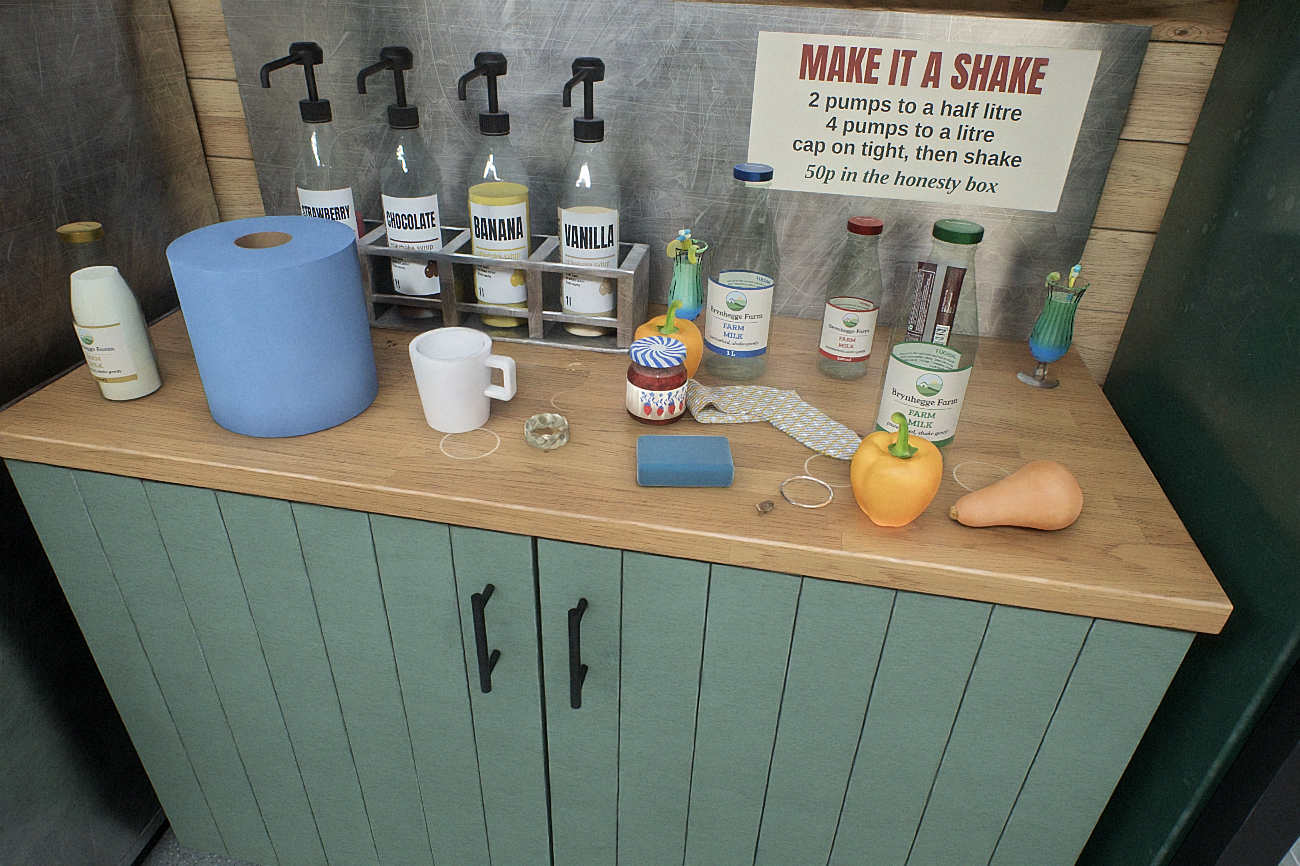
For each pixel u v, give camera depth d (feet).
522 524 2.685
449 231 3.893
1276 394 2.541
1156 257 3.498
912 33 3.341
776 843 3.351
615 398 3.291
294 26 3.790
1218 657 2.677
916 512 2.523
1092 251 3.716
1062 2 3.116
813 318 4.045
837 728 2.942
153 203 3.929
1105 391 3.869
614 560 2.733
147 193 3.884
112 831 4.155
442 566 2.898
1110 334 3.891
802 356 3.679
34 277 3.347
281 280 2.686
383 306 3.873
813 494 2.761
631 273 3.459
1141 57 3.232
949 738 2.873
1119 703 2.643
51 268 3.421
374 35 3.744
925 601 2.579
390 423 3.071
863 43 3.391
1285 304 2.550
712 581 2.700
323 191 3.594
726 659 2.870
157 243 3.986
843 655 2.758
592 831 3.549
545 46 3.632
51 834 3.770
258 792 3.903
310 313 2.794
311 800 3.849
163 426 3.003
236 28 3.844
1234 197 2.925
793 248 3.886
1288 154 2.626
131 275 3.851
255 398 2.866
